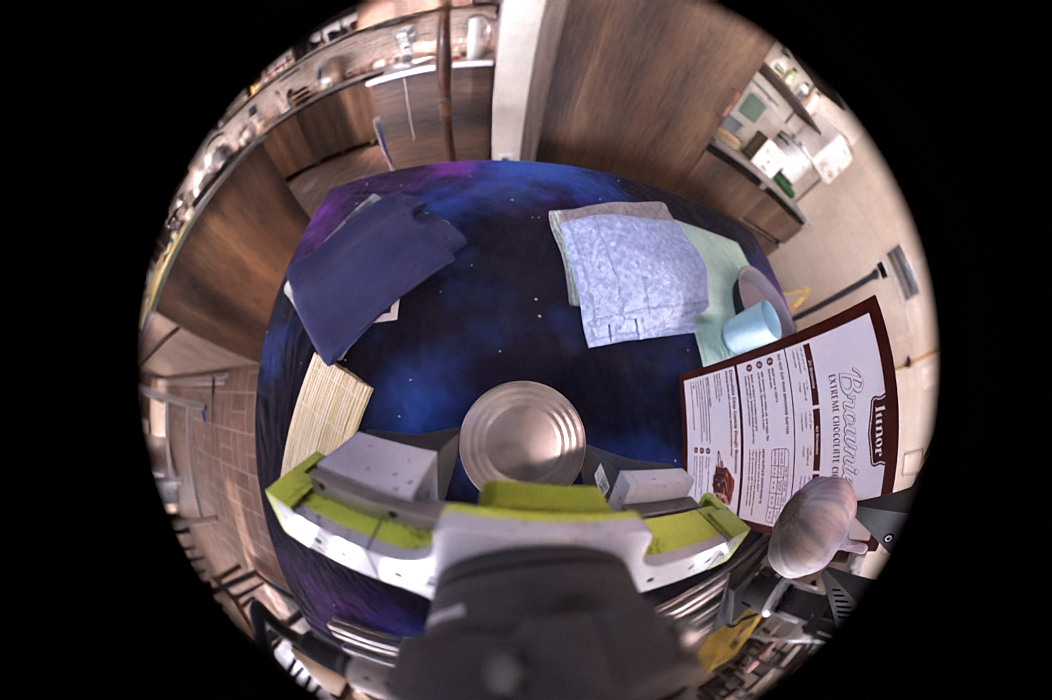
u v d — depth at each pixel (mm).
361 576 165
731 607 164
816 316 988
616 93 335
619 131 464
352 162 1291
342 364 240
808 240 892
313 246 274
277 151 679
